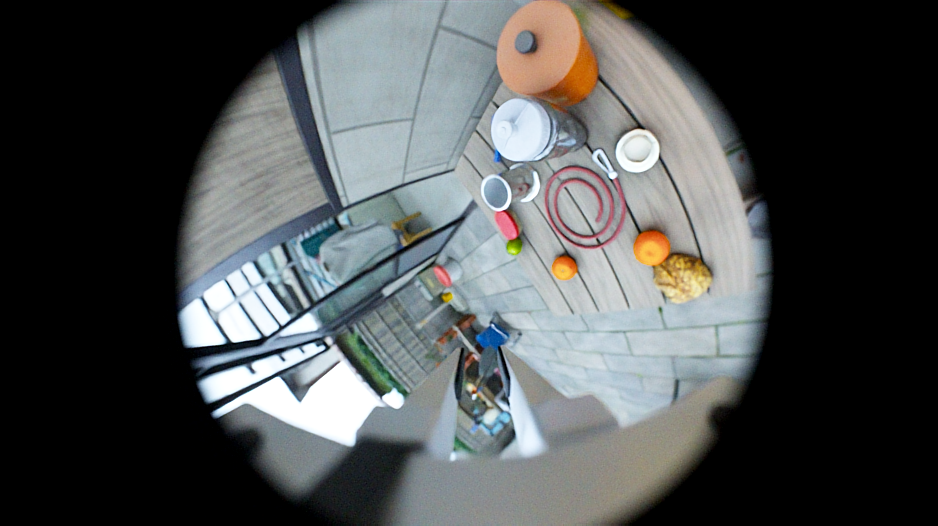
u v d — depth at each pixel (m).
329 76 0.146
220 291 0.861
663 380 0.893
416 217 2.513
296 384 3.904
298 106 0.149
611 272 0.368
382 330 2.738
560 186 0.348
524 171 0.363
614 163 0.249
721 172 0.126
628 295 0.358
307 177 0.269
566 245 0.428
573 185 0.332
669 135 0.160
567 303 0.534
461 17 0.154
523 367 0.061
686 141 0.146
